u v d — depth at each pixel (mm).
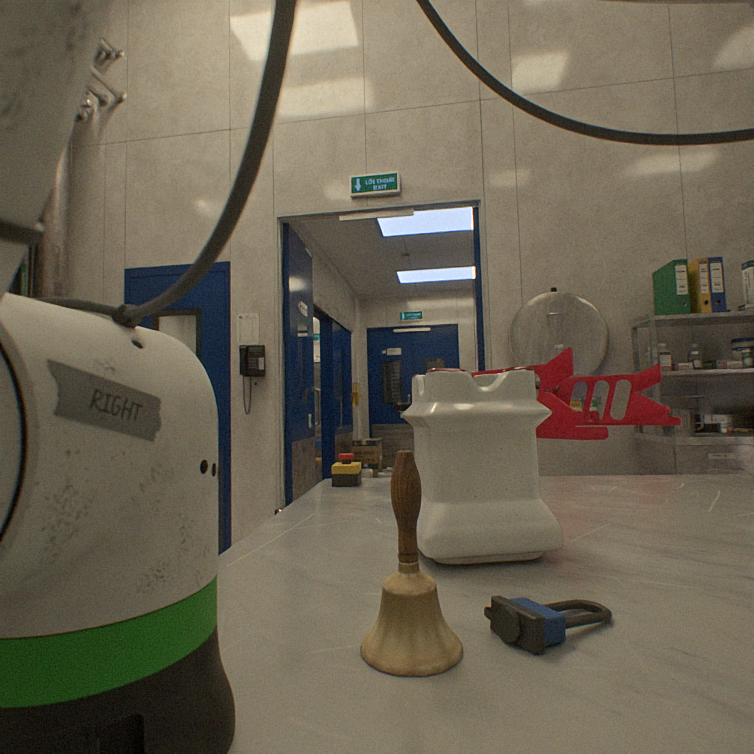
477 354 3464
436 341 7030
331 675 351
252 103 3606
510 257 3244
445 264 5743
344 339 6005
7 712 215
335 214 3475
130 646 233
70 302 260
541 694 322
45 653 218
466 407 589
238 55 3651
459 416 581
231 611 469
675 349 3050
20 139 115
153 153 3701
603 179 3189
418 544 601
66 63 120
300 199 3496
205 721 261
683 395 3025
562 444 3112
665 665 353
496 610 410
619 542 667
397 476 390
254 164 141
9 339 173
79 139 3808
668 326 2978
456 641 380
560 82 3275
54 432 175
